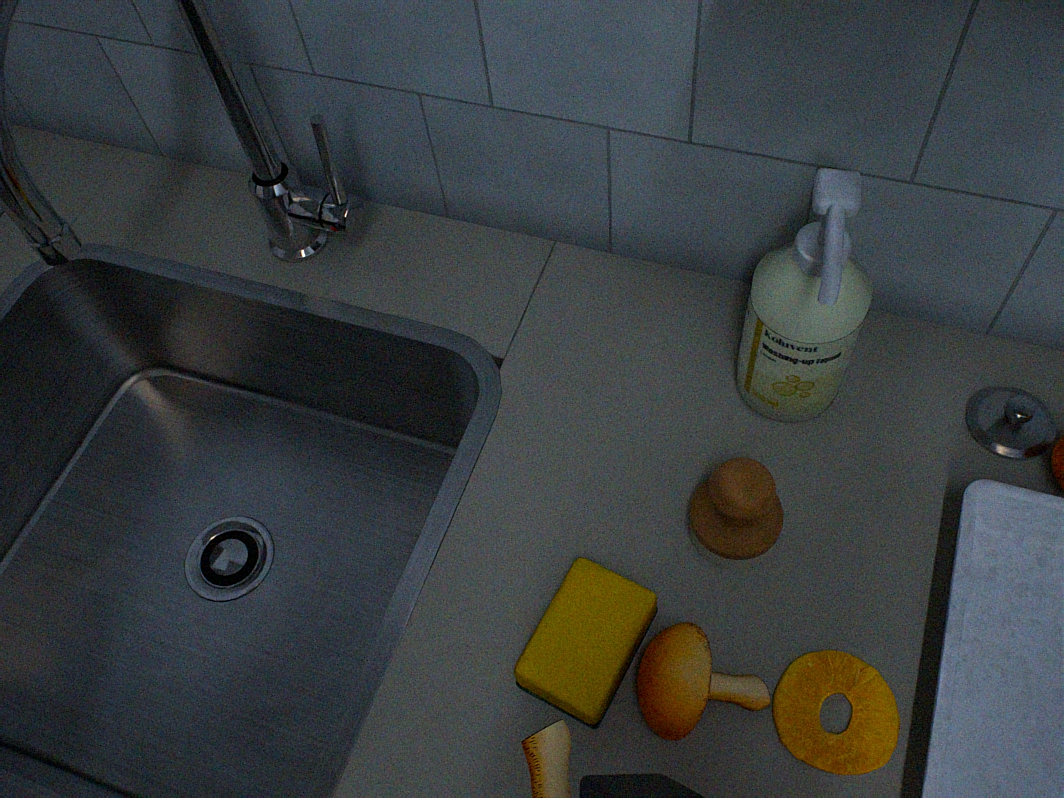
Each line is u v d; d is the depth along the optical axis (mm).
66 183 906
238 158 872
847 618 619
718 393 717
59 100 894
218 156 880
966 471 666
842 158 631
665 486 680
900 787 563
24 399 863
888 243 680
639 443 701
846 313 594
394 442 910
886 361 719
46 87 883
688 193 708
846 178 539
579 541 664
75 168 916
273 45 730
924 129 590
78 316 895
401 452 904
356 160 814
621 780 315
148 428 945
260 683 797
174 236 856
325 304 796
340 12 677
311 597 834
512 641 631
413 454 901
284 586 842
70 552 879
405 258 817
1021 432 669
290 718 780
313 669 800
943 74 554
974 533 596
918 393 702
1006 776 557
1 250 866
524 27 631
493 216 813
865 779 567
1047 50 520
